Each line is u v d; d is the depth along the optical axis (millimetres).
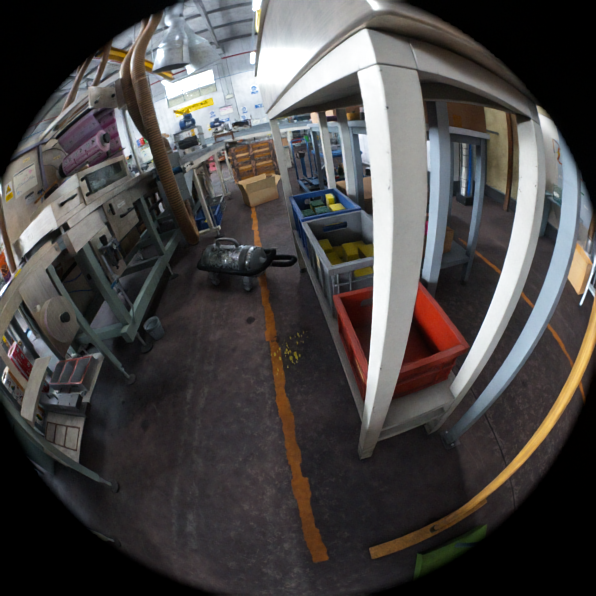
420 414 525
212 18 3403
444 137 437
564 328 770
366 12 66
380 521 515
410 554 348
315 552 458
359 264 698
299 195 1302
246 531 549
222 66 6428
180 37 882
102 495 575
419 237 214
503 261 1367
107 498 571
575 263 877
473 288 1243
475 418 507
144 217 1616
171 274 1977
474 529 294
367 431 507
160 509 596
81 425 677
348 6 72
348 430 823
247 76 6932
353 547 450
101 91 801
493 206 2115
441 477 575
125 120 1244
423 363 482
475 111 637
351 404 906
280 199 3072
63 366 944
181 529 531
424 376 522
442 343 582
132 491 644
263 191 2997
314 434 836
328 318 855
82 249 885
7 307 383
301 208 1350
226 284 1733
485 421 672
